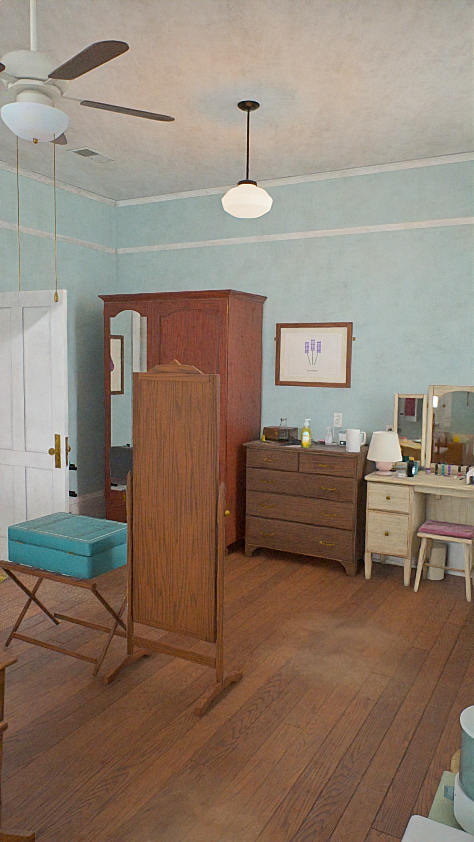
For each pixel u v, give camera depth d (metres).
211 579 2.898
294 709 2.836
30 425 4.473
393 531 4.393
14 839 1.956
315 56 3.035
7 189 4.843
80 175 5.098
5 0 2.595
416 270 4.650
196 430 2.877
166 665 3.224
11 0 2.594
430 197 4.562
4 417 4.578
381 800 2.258
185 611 2.987
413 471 4.440
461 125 3.894
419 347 4.683
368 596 4.205
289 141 4.227
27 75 2.154
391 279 4.745
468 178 4.428
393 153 4.440
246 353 5.052
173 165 4.794
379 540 4.448
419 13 2.646
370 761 2.477
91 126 4.005
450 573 4.663
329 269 4.976
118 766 2.424
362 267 4.846
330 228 4.946
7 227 4.851
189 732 2.650
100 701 2.878
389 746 2.575
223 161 4.678
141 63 3.134
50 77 2.105
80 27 2.800
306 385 5.121
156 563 3.049
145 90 3.452
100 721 2.721
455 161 4.450
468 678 3.137
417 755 2.519
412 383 4.729
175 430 2.934
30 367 4.429
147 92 3.477
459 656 3.369
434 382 4.650
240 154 4.512
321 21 2.720
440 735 2.656
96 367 5.848
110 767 2.417
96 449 5.916
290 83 3.337
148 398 2.995
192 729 2.672
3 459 4.615
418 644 3.504
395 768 2.436
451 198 4.493
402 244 4.685
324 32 2.811
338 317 4.970
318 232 4.971
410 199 4.631
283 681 3.081
